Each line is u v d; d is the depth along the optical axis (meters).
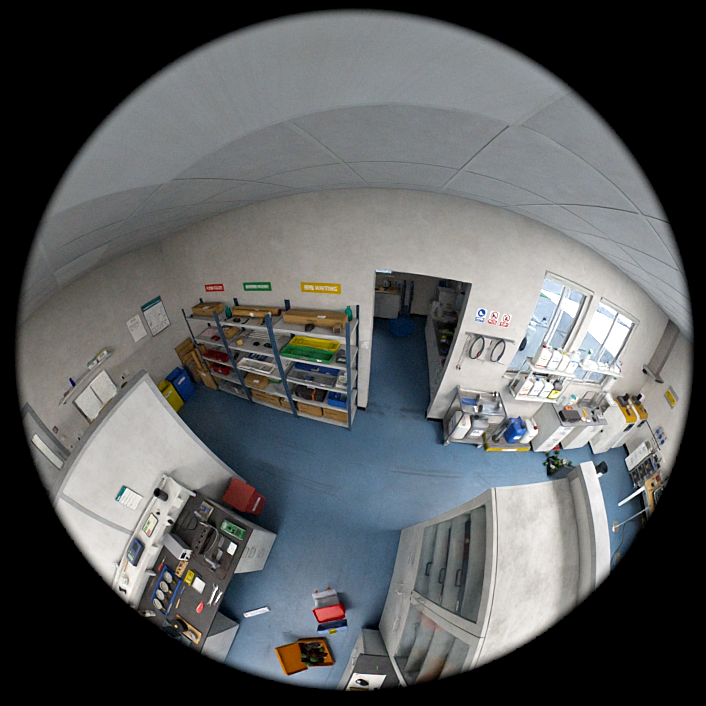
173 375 2.970
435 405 2.736
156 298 2.400
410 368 3.998
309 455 2.493
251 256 2.063
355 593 1.031
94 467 0.347
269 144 0.421
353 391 2.843
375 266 1.851
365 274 1.923
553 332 1.663
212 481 1.477
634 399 1.143
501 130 0.208
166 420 1.047
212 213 1.582
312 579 1.152
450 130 0.304
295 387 2.887
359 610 0.846
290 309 2.192
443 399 2.632
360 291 2.043
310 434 2.776
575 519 0.273
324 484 2.160
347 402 2.635
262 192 1.232
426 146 0.458
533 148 0.211
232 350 2.936
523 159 0.299
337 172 0.918
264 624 0.539
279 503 1.893
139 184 0.260
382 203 1.480
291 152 0.536
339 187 1.406
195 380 3.332
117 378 1.736
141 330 2.192
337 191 1.487
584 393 1.849
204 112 0.130
